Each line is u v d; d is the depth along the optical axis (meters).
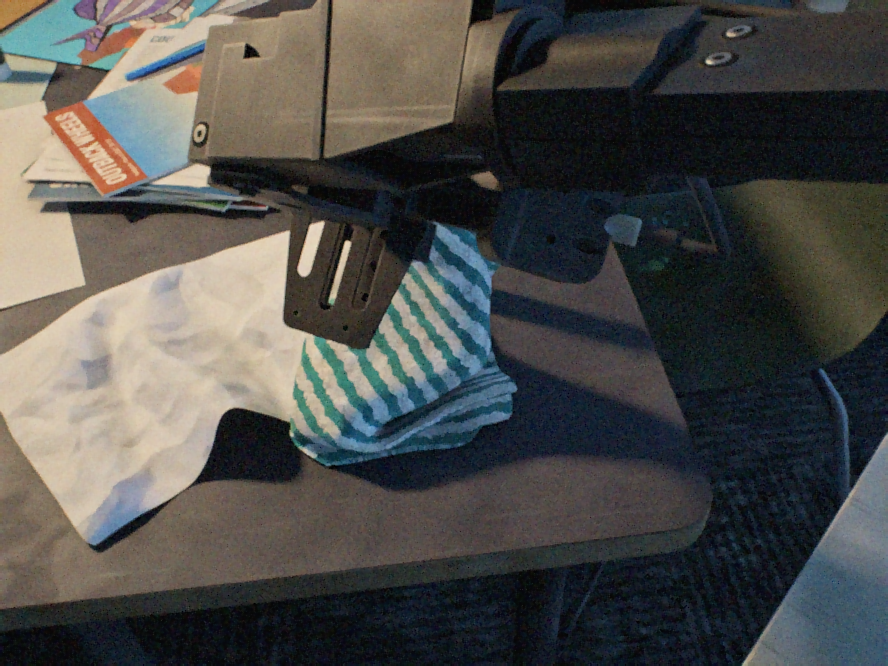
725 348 0.954
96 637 0.643
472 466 0.535
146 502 0.518
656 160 0.190
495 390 0.537
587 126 0.191
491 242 0.324
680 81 0.181
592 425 0.555
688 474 0.526
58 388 0.567
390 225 0.374
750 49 0.184
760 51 0.182
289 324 0.383
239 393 0.542
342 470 0.536
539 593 0.672
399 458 0.542
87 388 0.575
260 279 0.659
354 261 0.377
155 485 0.530
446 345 0.525
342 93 0.232
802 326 0.969
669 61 0.191
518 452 0.542
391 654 1.108
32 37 0.984
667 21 0.203
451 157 0.243
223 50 0.261
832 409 0.945
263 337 0.605
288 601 1.166
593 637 1.116
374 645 1.118
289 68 0.244
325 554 0.494
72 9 1.034
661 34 0.191
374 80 0.226
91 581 0.486
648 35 0.192
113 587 0.483
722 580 1.167
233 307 0.643
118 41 0.966
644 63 0.186
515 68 0.203
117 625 0.659
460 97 0.210
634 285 1.037
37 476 0.540
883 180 0.166
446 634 1.126
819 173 0.172
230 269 0.675
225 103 0.259
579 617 1.136
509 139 0.204
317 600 1.166
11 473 0.542
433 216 0.347
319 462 0.541
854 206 0.991
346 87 0.231
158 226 0.722
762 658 0.457
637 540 0.501
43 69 0.933
